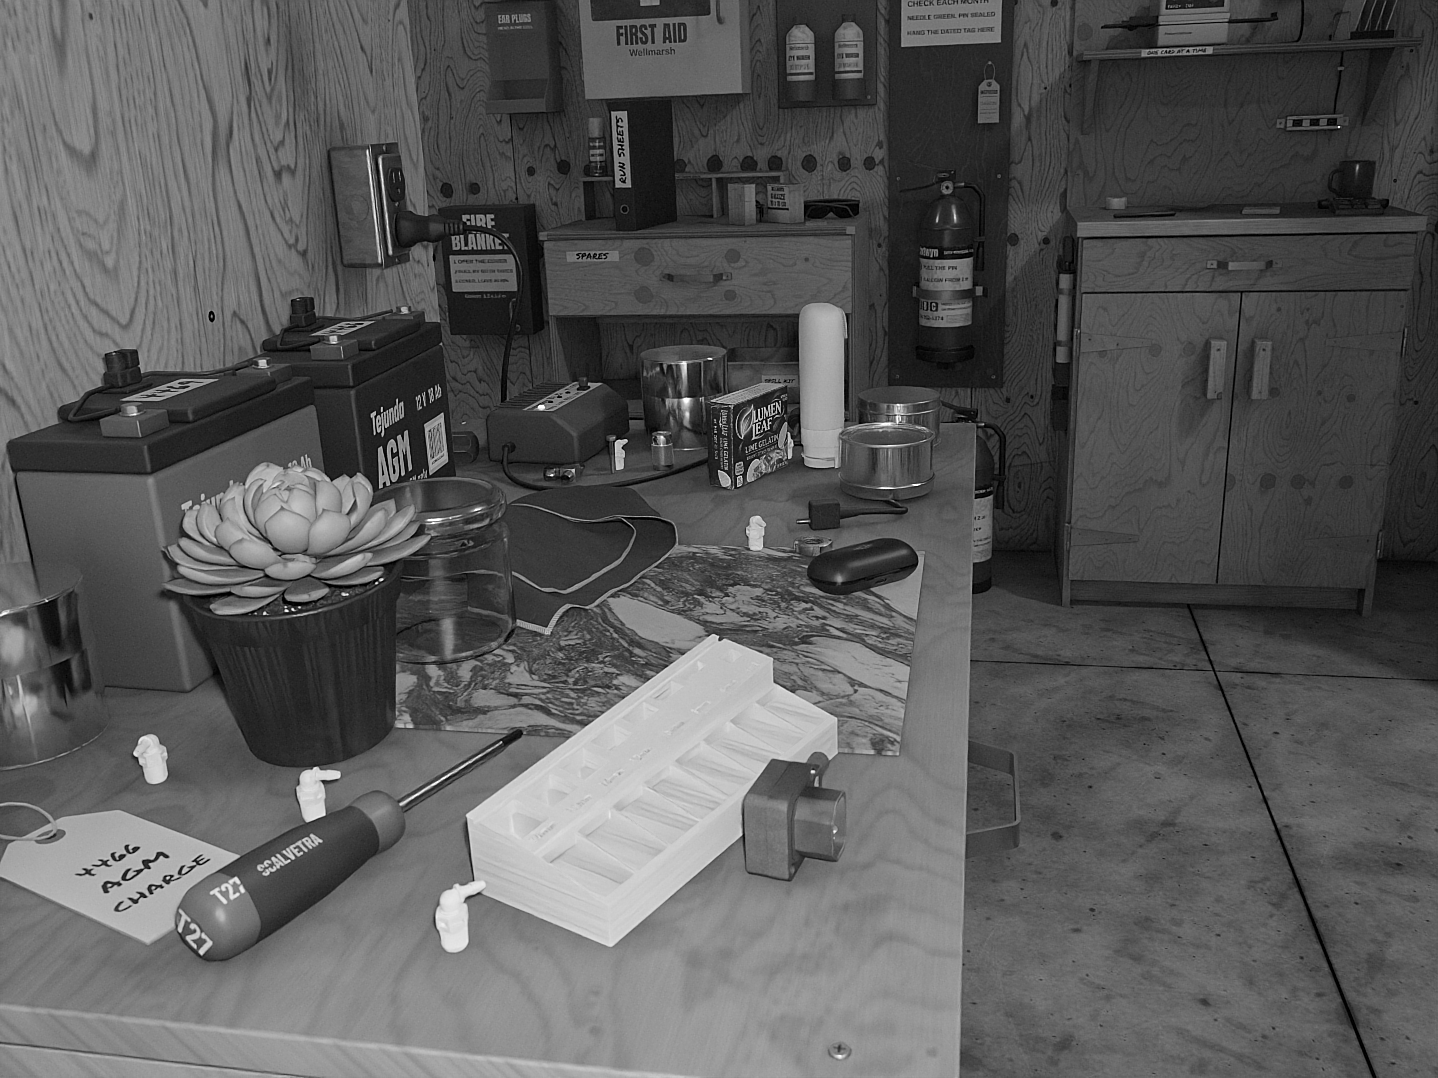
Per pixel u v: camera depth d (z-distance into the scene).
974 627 3.101
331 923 0.524
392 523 0.652
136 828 0.597
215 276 0.962
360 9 1.174
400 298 1.270
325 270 1.123
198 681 0.744
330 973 0.493
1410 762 2.418
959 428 1.254
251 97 1.002
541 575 0.863
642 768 0.565
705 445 1.214
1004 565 3.497
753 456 1.098
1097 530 3.109
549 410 1.156
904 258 3.393
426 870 0.558
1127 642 2.985
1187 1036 1.746
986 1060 1.717
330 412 0.906
